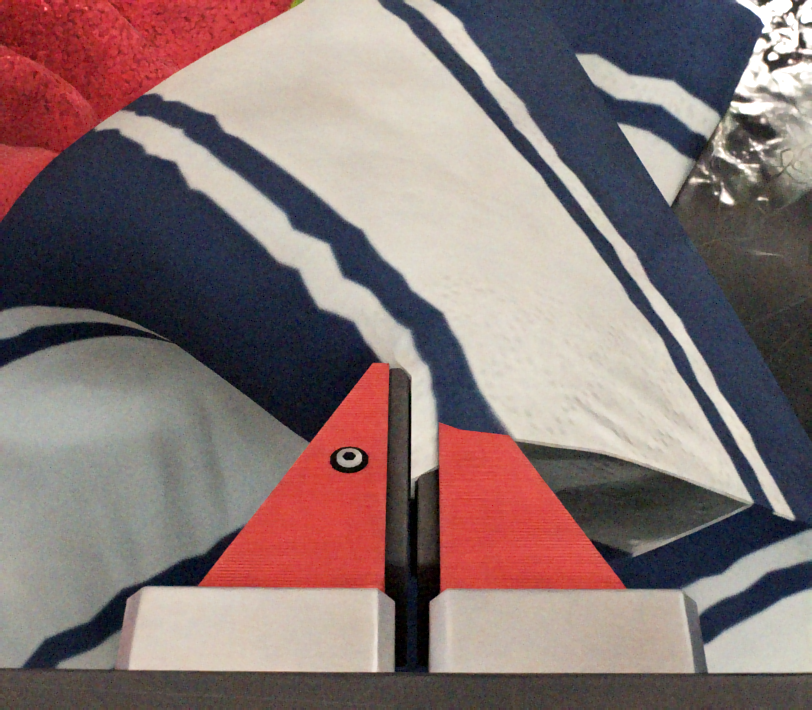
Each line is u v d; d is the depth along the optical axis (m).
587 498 0.206
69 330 0.246
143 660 0.133
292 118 0.220
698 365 0.209
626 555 0.186
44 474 0.258
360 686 0.119
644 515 0.200
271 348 0.192
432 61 0.248
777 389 0.223
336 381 0.182
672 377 0.198
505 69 0.254
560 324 0.185
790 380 0.278
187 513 0.260
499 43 0.259
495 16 0.264
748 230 0.285
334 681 0.119
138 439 0.259
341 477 0.154
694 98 0.275
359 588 0.140
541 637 0.135
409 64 0.246
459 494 0.152
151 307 0.215
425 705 0.117
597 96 0.260
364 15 0.257
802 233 0.285
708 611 0.265
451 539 0.147
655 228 0.239
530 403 0.165
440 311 0.174
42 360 0.251
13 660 0.251
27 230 0.233
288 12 0.263
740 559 0.264
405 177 0.206
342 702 0.117
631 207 0.240
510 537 0.148
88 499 0.258
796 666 0.264
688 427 0.190
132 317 0.227
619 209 0.237
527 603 0.137
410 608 0.259
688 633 0.135
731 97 0.280
